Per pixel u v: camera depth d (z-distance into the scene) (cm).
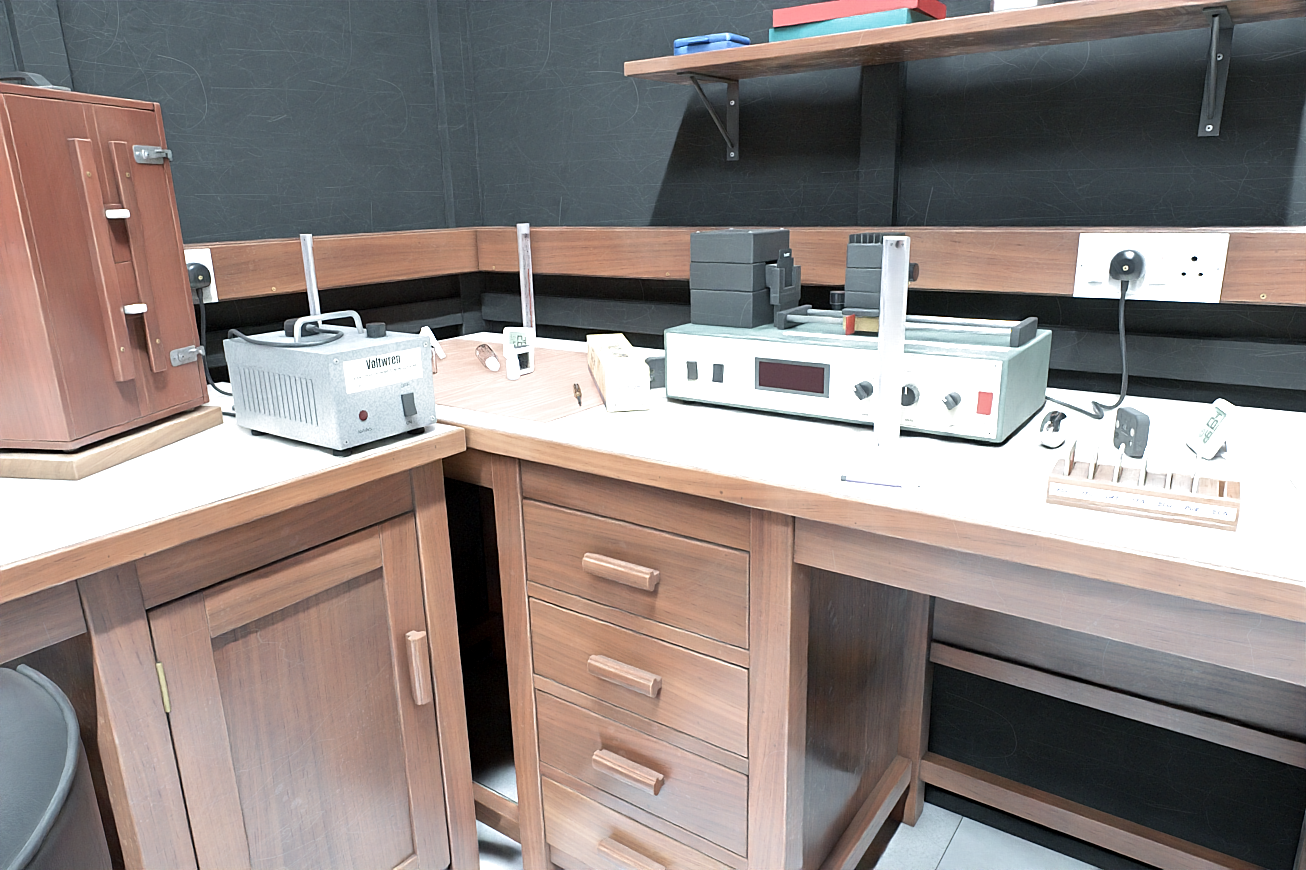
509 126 194.0
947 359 106.5
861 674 137.8
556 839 138.9
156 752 95.3
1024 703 155.2
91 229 104.1
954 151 140.2
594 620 121.8
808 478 97.0
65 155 101.2
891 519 88.5
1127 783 147.8
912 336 118.5
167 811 97.3
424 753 128.9
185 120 150.3
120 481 102.4
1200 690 130.4
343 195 177.4
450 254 191.5
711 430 117.0
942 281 137.8
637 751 122.9
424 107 190.7
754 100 158.3
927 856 155.4
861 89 146.6
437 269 189.1
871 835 144.7
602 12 172.9
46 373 100.7
